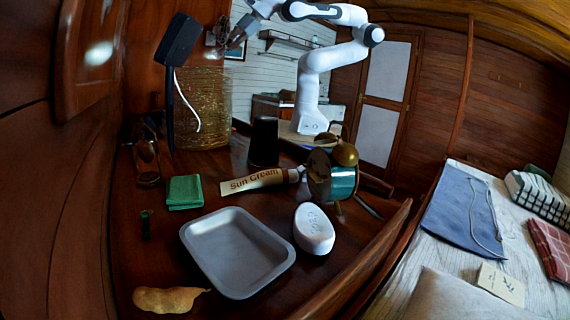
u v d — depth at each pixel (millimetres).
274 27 1894
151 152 301
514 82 1122
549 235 347
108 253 158
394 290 339
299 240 241
